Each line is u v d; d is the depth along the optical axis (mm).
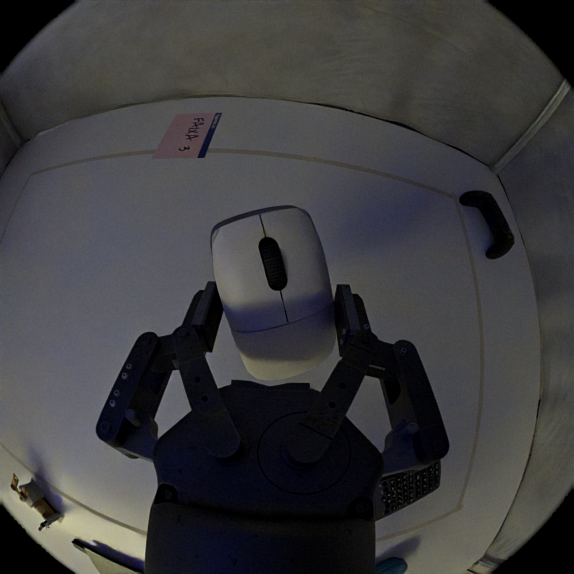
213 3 218
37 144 393
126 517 205
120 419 76
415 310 351
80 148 388
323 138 440
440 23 188
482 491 256
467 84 309
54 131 409
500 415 310
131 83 379
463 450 288
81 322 291
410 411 83
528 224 426
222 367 301
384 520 245
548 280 364
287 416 84
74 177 363
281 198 382
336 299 148
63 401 249
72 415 246
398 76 366
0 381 221
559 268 325
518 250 437
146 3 168
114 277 317
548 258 368
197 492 59
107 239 332
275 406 87
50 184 354
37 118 346
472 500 250
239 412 85
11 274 287
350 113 484
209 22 267
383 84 398
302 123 449
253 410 86
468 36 180
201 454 71
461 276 382
